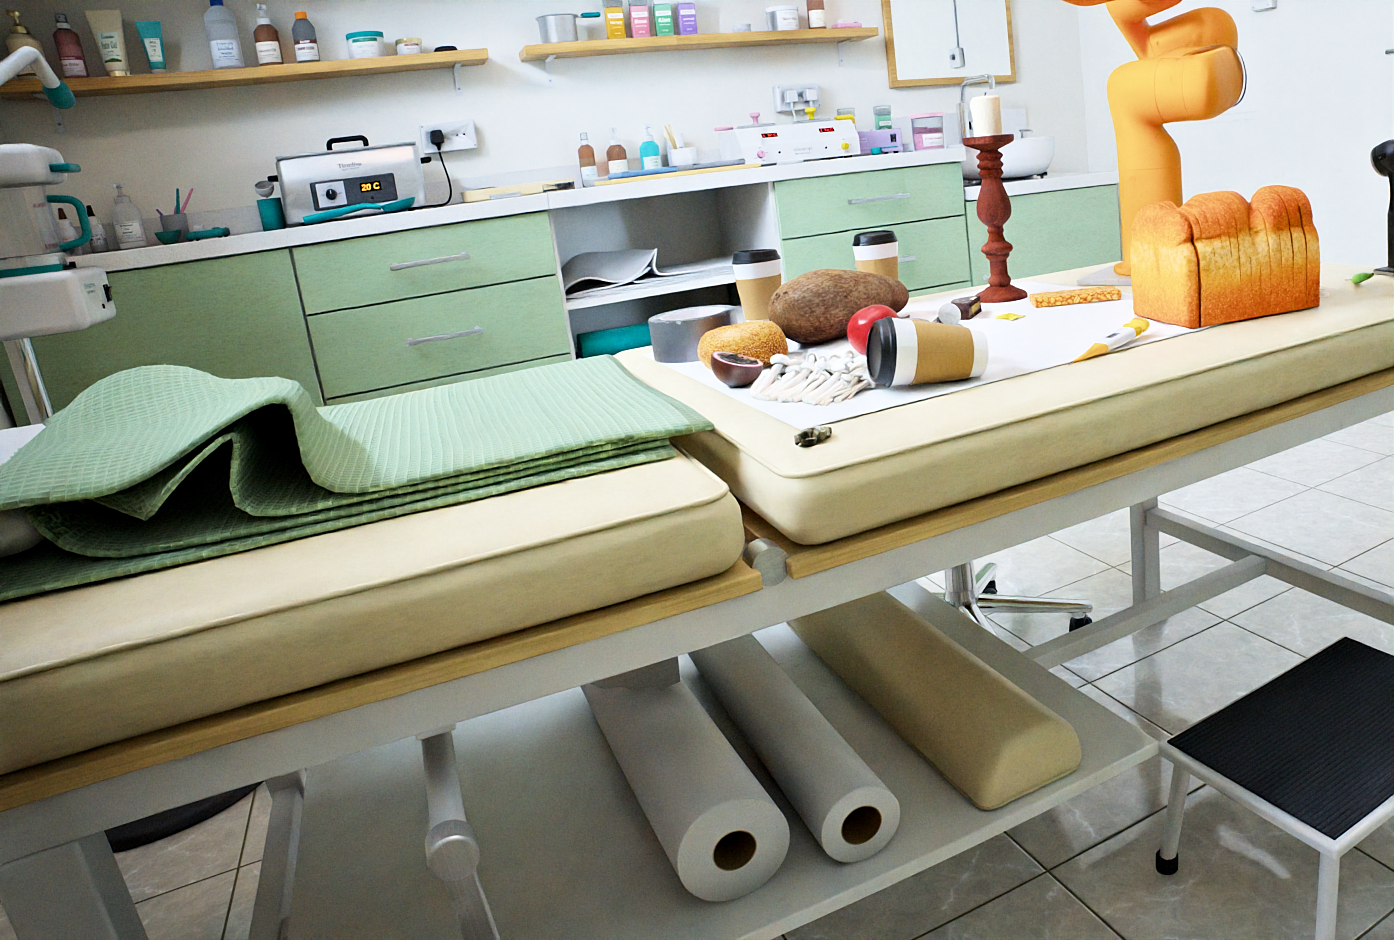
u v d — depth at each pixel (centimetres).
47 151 128.2
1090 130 374.9
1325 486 242.4
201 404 74.0
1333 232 287.8
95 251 214.5
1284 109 293.5
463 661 62.2
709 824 84.4
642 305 297.6
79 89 203.5
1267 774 106.0
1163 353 98.8
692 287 257.6
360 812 101.8
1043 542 226.3
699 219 302.6
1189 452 94.9
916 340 89.9
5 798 49.4
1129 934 109.1
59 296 126.1
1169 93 136.0
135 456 63.9
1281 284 111.4
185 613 54.1
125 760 52.1
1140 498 94.4
